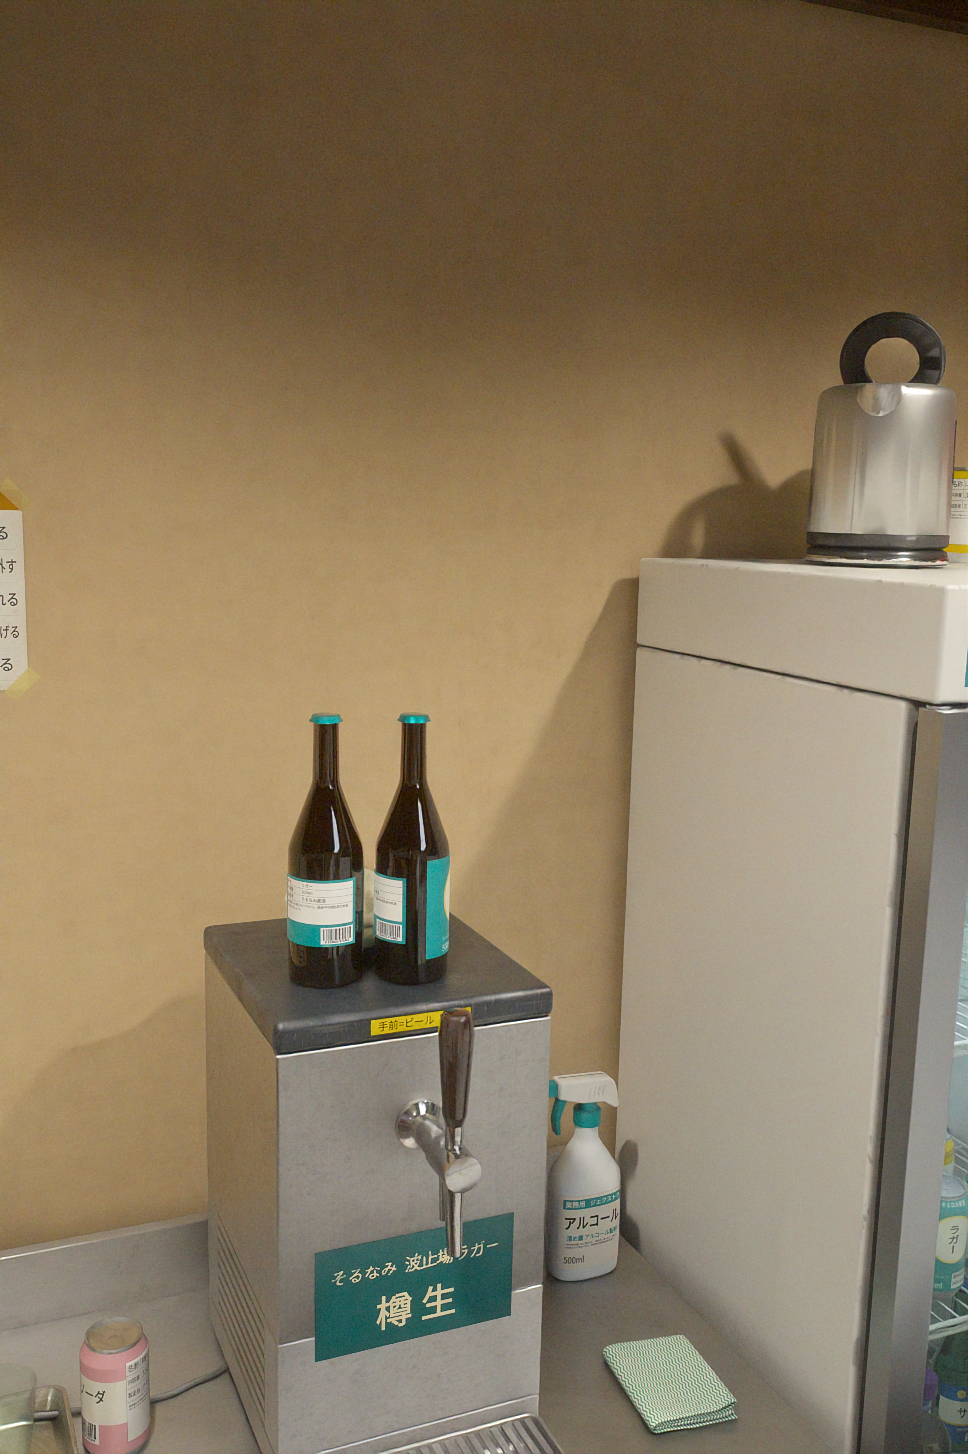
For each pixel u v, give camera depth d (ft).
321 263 4.876
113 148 4.535
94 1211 5.130
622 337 5.403
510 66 5.034
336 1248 4.042
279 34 4.687
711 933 5.122
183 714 4.949
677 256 5.441
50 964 4.907
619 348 5.406
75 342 4.589
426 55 4.903
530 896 5.663
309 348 4.910
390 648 5.229
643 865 5.571
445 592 5.282
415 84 4.904
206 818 5.049
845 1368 4.495
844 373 5.219
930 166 5.854
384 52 4.841
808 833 4.540
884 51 5.667
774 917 4.743
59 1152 5.037
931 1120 4.177
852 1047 4.381
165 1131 5.190
